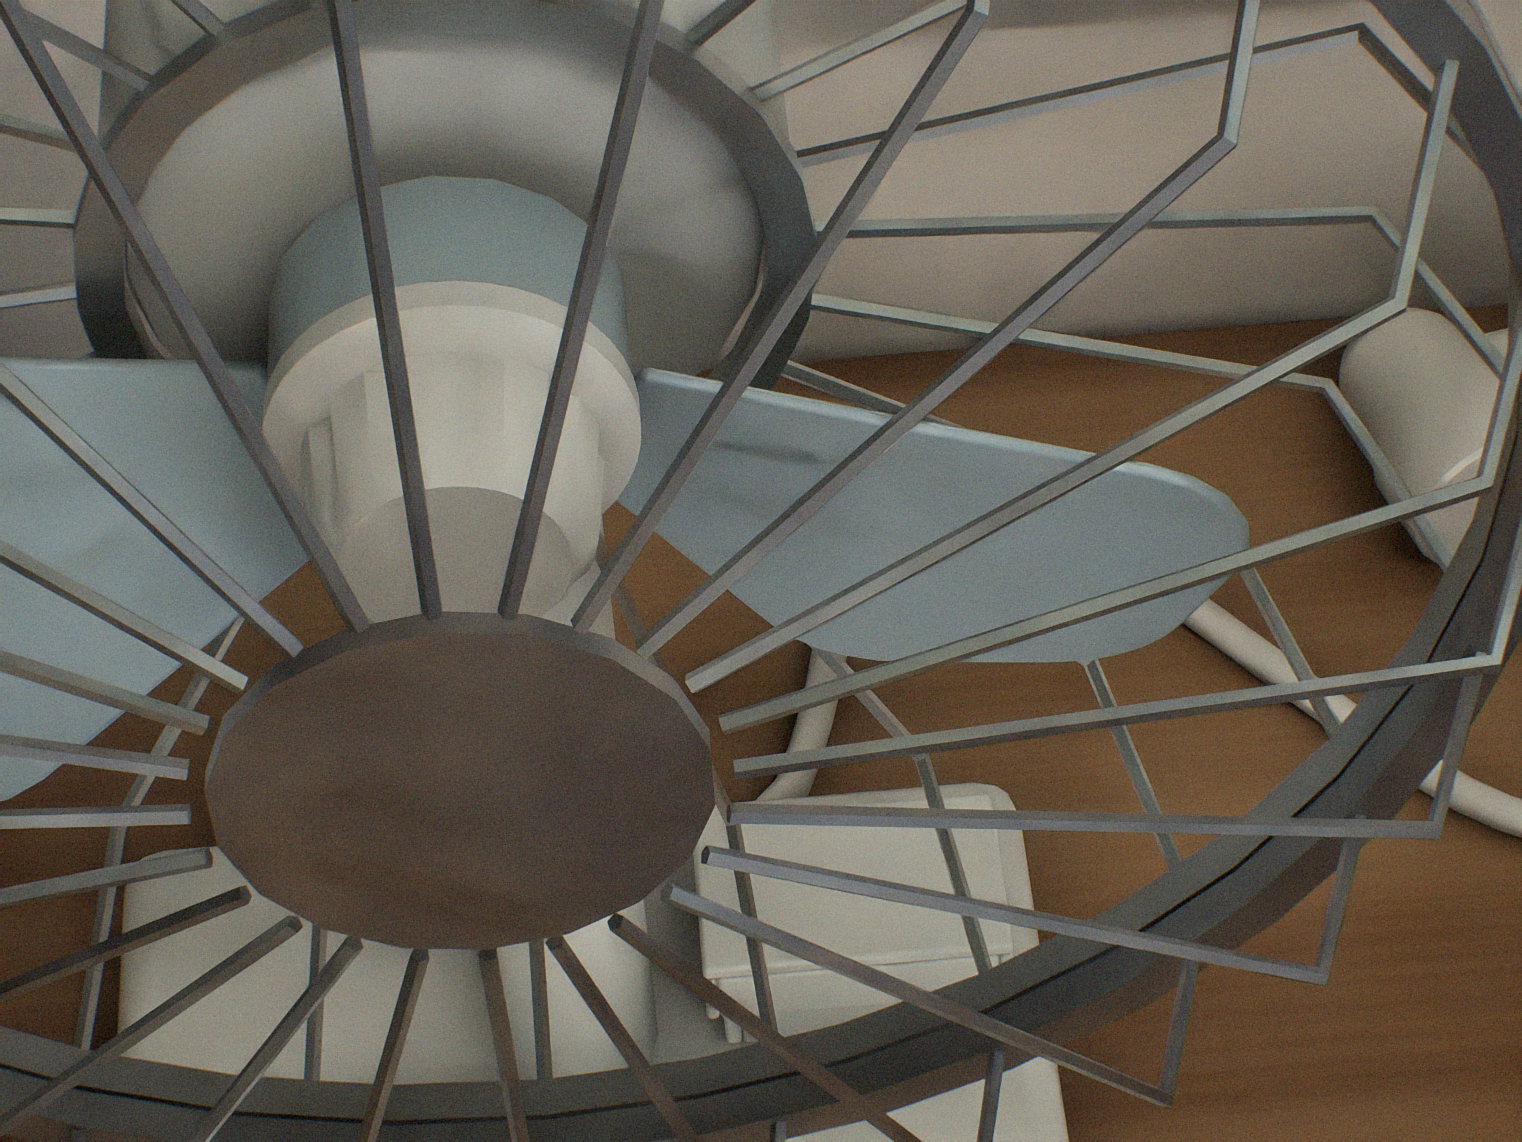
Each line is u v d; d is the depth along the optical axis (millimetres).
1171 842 520
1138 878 733
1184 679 766
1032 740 757
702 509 490
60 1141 524
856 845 677
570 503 439
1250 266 826
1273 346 826
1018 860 711
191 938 704
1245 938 509
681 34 451
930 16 449
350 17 343
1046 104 460
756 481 483
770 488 484
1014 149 796
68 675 402
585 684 406
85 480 476
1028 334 489
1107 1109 699
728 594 786
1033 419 815
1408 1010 710
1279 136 799
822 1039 538
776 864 434
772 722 763
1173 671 767
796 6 763
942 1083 529
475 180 454
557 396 376
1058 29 772
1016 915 448
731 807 425
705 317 490
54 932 736
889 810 430
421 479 383
